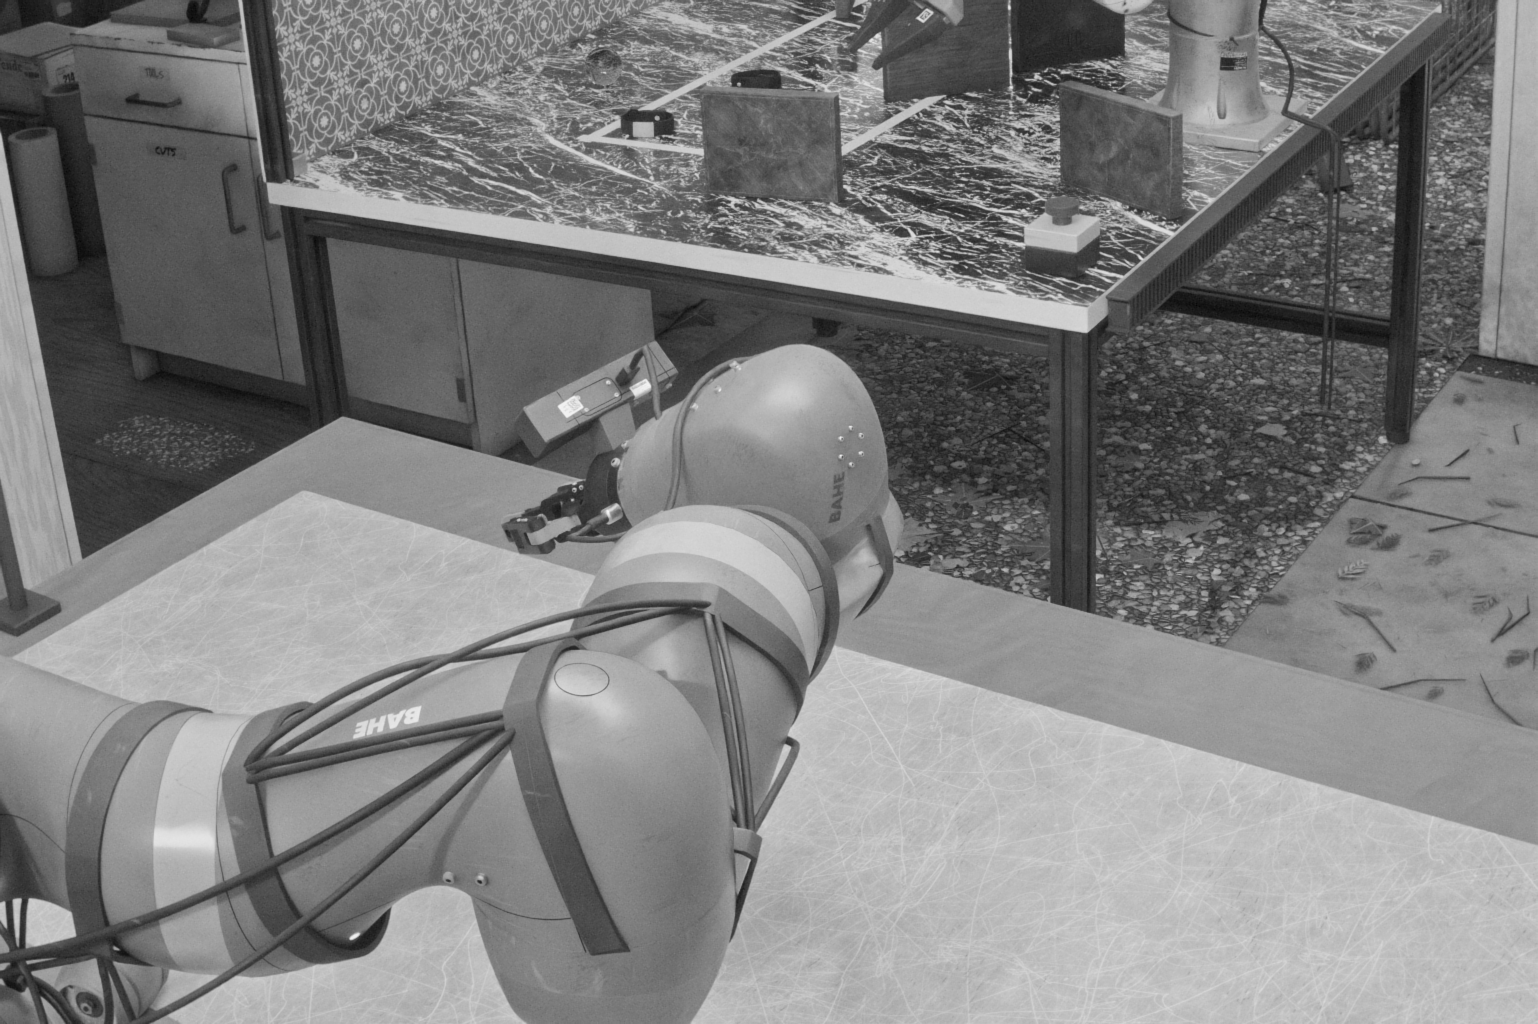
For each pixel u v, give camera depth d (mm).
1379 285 4737
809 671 1319
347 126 3341
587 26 3808
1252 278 4808
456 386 4134
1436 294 4677
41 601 2222
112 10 6056
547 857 1085
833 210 2946
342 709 1150
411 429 4360
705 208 2983
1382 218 5084
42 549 3051
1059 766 1880
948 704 1978
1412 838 1752
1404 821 1773
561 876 1087
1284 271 4834
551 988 1126
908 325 2755
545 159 3214
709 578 1267
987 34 3353
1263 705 1943
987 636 2078
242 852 1114
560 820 1077
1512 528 3750
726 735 1193
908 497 3986
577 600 2185
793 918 1720
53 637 2179
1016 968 1648
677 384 4476
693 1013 1172
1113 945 1663
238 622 2185
